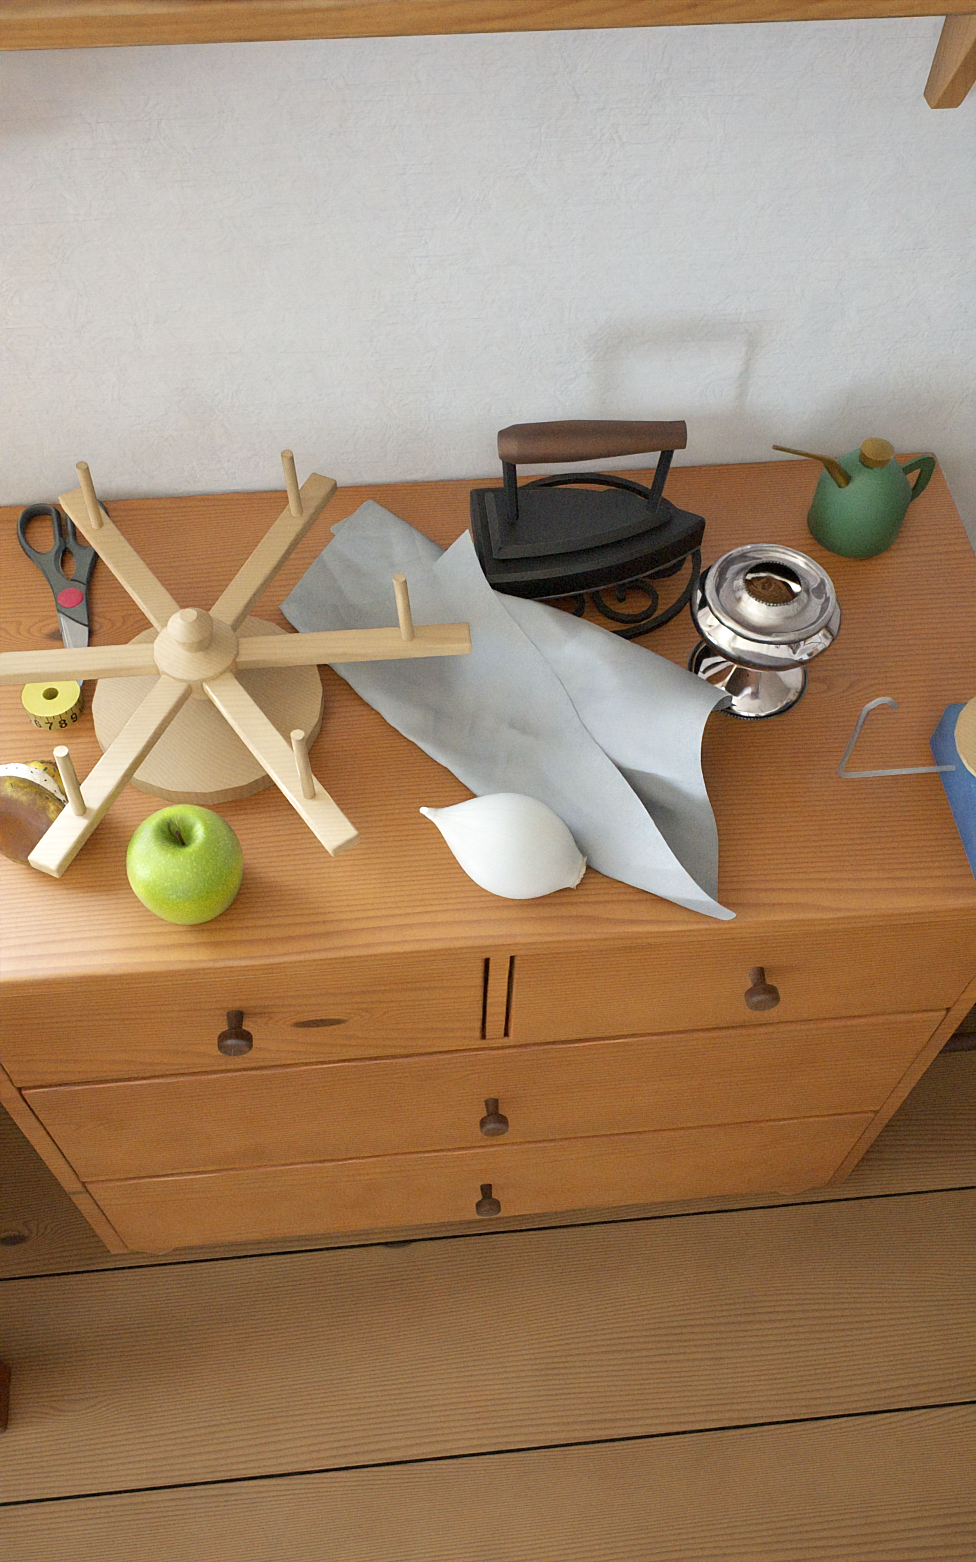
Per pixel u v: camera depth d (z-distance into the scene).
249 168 0.947
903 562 1.153
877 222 1.031
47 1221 1.647
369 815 1.011
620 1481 1.505
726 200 1.004
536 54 0.901
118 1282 1.610
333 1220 1.511
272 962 0.949
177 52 0.878
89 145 0.923
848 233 1.037
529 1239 1.644
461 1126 1.308
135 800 1.015
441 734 1.042
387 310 1.053
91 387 1.086
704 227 1.020
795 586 1.055
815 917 0.974
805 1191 1.680
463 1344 1.579
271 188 0.961
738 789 1.028
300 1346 1.575
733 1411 1.545
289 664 1.005
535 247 1.020
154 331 1.049
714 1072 1.257
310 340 1.069
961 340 1.132
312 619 1.089
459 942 0.957
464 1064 1.184
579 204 0.995
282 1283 1.612
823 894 0.981
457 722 1.054
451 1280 1.617
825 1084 1.310
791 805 1.021
